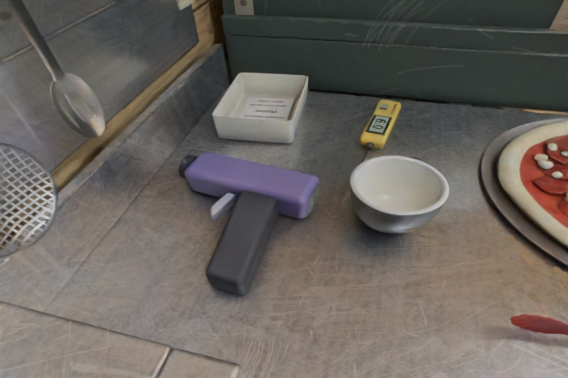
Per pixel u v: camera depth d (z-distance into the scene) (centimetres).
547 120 52.4
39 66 33.2
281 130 49.7
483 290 34.0
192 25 57.0
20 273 30.7
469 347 30.2
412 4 51.2
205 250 38.7
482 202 42.1
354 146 50.7
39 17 32.2
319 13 55.3
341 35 55.6
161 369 15.4
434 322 32.0
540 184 42.3
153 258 38.2
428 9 51.2
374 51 56.3
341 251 38.0
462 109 56.5
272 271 36.5
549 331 30.4
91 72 39.2
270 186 39.6
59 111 32.4
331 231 40.0
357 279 35.5
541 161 44.5
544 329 30.5
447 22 51.9
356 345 30.8
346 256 37.5
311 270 36.4
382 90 61.1
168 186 46.3
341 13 54.5
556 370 28.7
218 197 44.5
